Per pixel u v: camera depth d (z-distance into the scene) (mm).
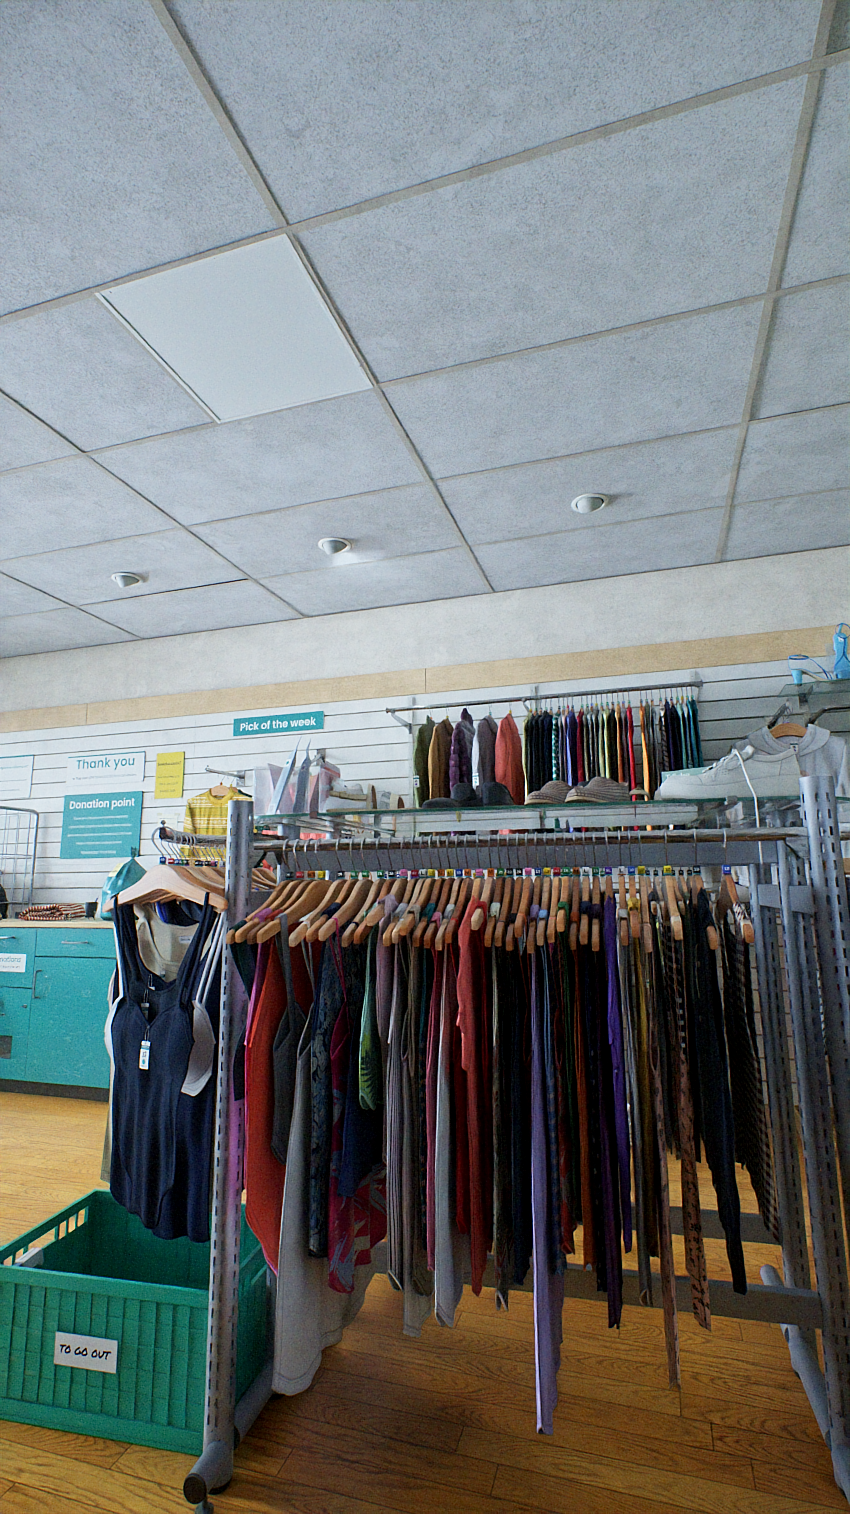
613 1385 1581
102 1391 1466
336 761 4137
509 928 1211
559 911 1175
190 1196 1590
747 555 3607
